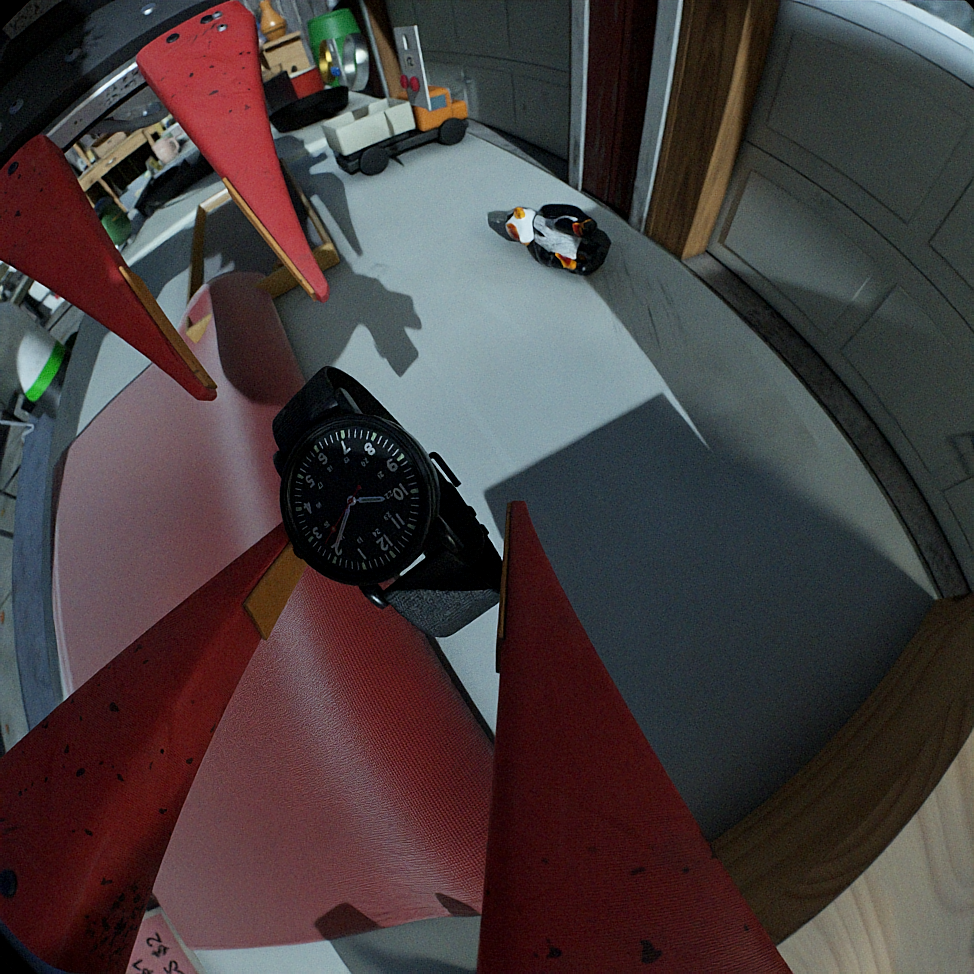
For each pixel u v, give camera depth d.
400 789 0.149
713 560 0.202
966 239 0.379
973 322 0.475
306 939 0.128
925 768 0.060
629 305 0.270
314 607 0.182
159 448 0.262
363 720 0.161
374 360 0.271
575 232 0.248
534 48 1.136
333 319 0.293
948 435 0.690
